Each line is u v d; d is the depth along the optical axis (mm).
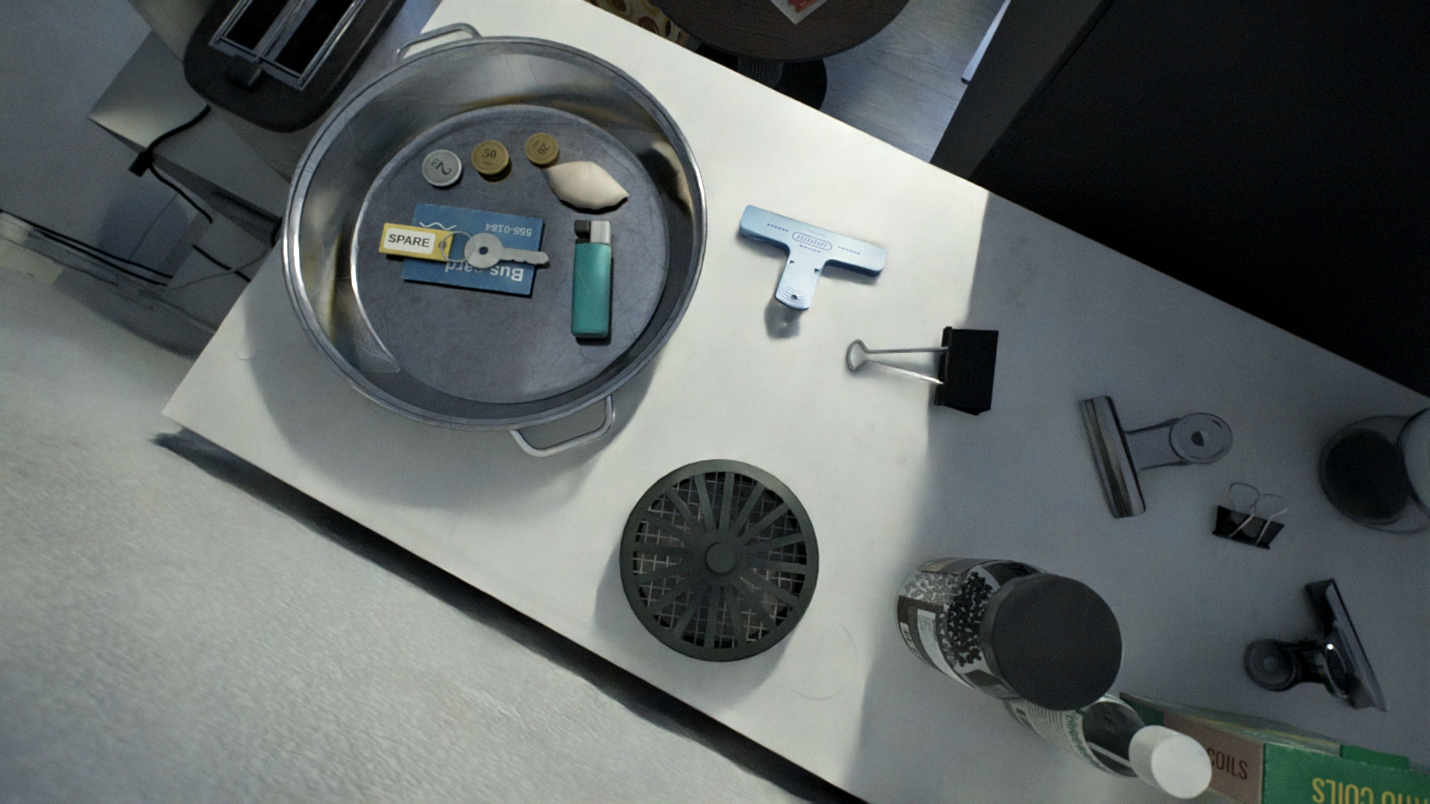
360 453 446
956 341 449
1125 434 439
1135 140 446
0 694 163
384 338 458
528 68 465
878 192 482
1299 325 528
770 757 494
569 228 474
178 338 1273
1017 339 464
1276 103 380
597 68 453
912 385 457
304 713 225
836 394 456
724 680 423
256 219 904
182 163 874
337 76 681
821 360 460
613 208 477
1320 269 470
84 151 1705
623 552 408
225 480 460
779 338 462
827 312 466
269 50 684
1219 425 411
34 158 1613
